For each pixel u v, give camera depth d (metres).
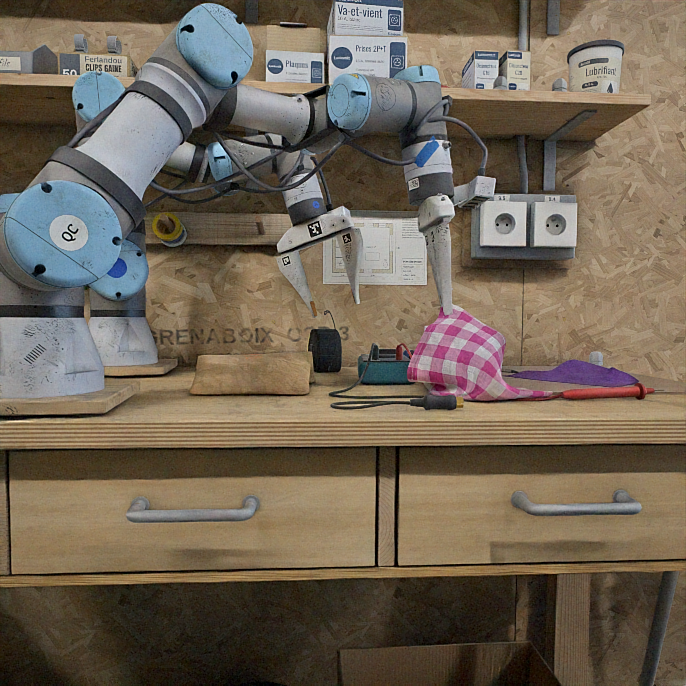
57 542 0.565
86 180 0.494
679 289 1.191
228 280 1.128
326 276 1.139
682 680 1.126
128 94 0.544
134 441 0.542
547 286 1.172
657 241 1.182
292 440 0.552
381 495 0.586
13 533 0.562
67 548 0.566
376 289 1.149
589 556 0.603
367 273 1.145
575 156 1.160
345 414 0.584
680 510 0.607
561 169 1.160
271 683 1.086
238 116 0.703
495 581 1.200
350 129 0.706
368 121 0.689
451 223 1.151
